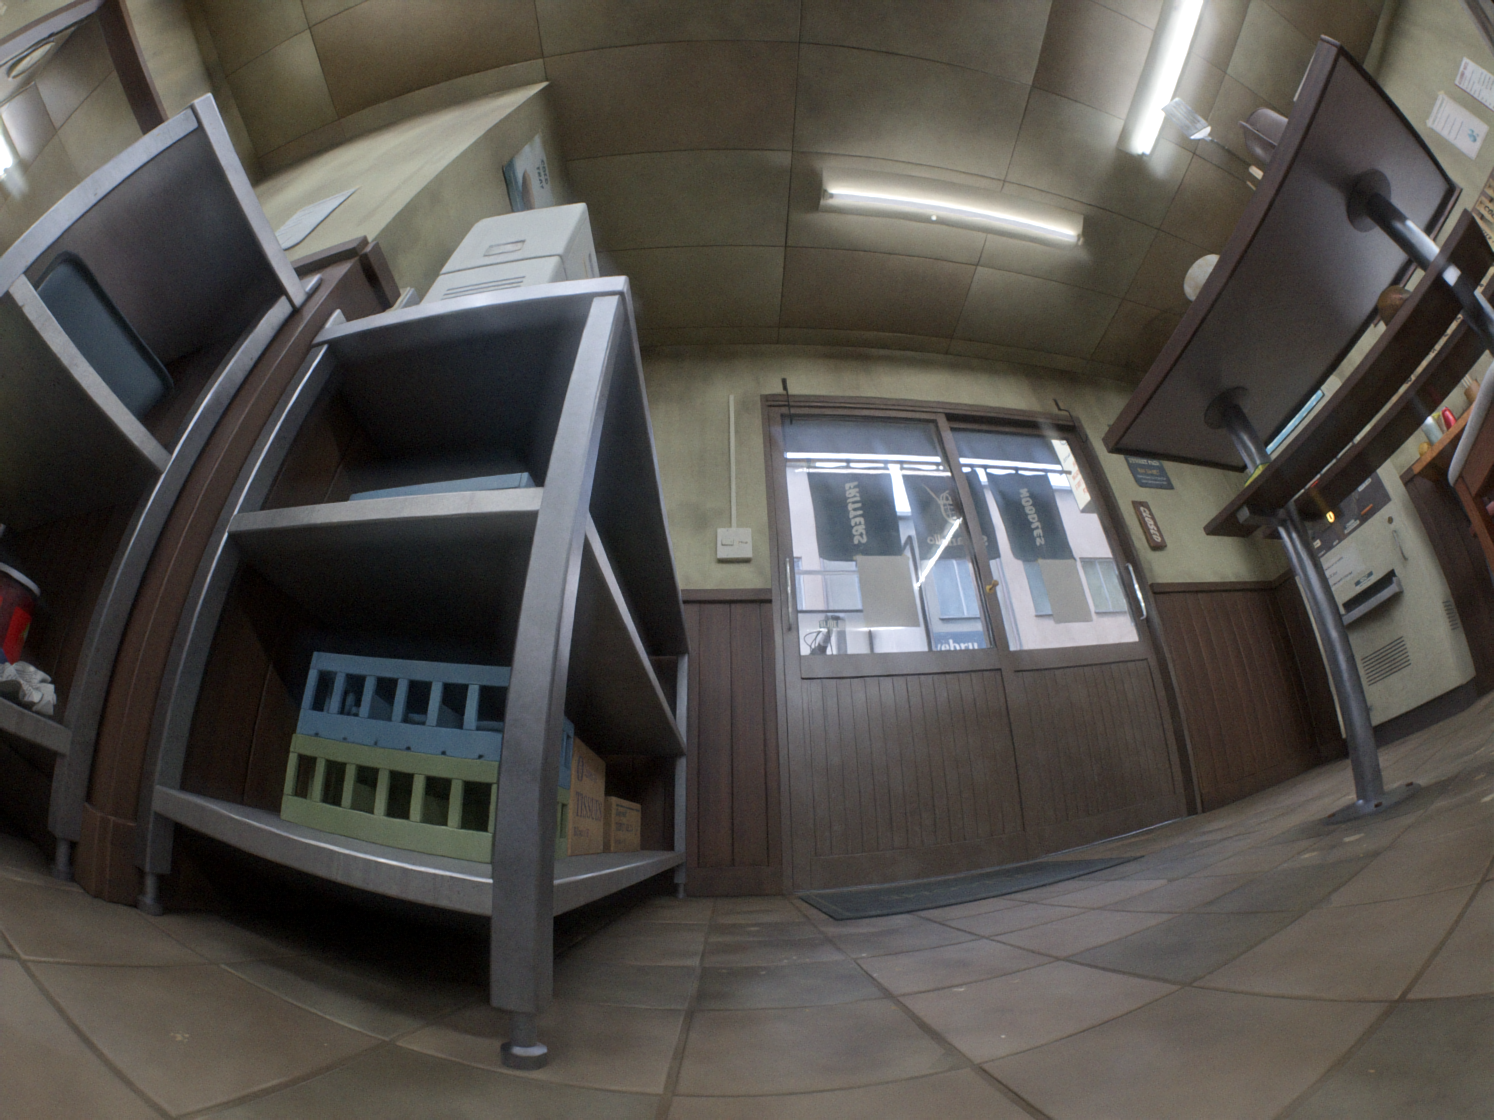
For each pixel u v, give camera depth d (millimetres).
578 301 592
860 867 1473
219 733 436
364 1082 167
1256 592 1878
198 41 571
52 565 380
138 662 324
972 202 1725
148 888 257
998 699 1725
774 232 1972
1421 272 614
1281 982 158
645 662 815
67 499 376
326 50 932
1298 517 645
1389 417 406
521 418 771
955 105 1378
